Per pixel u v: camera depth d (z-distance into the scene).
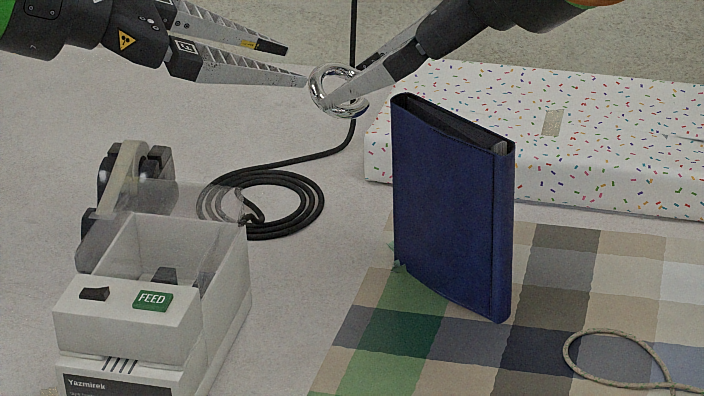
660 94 1.685
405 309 1.465
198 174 1.690
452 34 1.248
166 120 1.795
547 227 1.575
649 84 1.701
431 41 1.253
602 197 1.581
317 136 1.751
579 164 1.570
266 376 1.388
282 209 1.623
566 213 1.598
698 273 1.498
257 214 1.595
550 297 1.473
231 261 1.389
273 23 1.884
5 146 1.757
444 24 1.246
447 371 1.383
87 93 1.858
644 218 1.585
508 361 1.392
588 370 1.377
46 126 1.793
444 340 1.422
